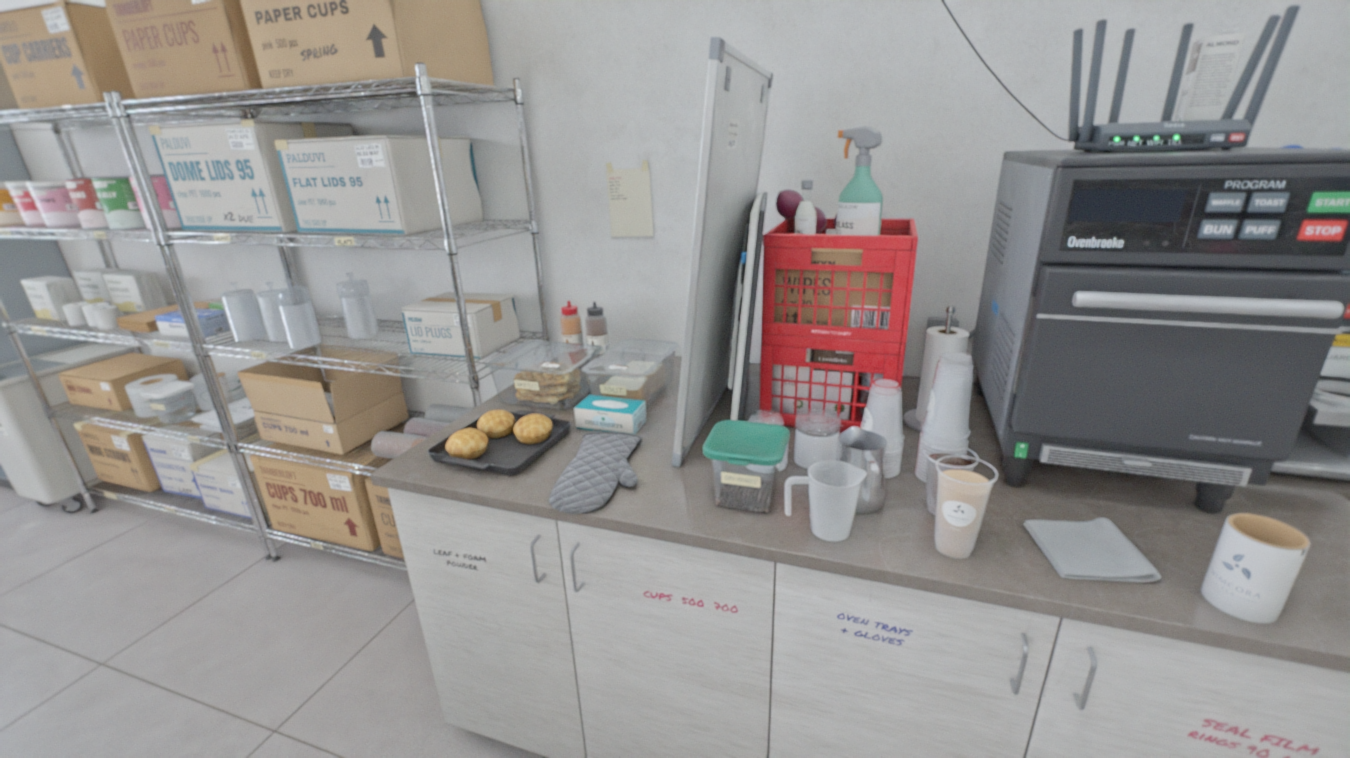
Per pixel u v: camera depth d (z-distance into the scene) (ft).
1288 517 3.591
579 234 6.582
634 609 4.102
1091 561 3.225
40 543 8.765
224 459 8.410
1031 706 3.340
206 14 5.413
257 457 7.533
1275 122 4.385
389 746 5.581
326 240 7.826
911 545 3.451
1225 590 2.882
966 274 5.436
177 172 6.336
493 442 4.820
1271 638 2.744
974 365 5.309
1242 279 2.990
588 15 5.719
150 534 8.894
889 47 5.009
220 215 6.375
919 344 5.797
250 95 5.846
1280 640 2.731
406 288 7.670
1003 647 3.266
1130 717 3.165
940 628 3.354
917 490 3.990
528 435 4.709
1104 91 4.646
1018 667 3.279
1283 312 2.837
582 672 4.527
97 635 7.013
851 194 4.444
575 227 6.567
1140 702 3.116
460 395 8.024
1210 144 3.363
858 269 4.275
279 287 8.428
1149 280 3.121
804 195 5.655
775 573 3.677
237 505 8.242
